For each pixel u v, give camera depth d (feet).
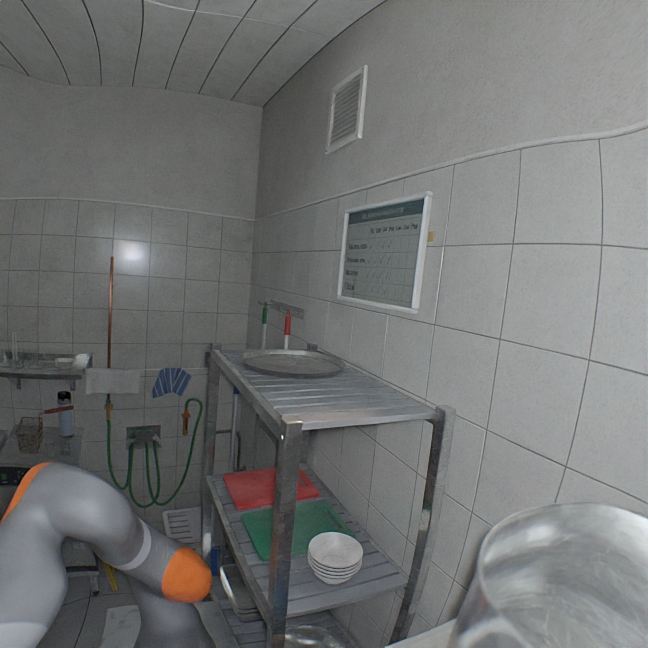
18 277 6.654
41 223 6.712
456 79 3.150
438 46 3.316
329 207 5.201
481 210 2.939
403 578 3.375
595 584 1.242
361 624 4.132
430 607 3.174
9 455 5.634
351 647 3.996
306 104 6.020
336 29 4.937
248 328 8.555
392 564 3.584
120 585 6.770
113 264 7.328
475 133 2.992
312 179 5.726
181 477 8.476
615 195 1.974
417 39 3.584
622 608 1.216
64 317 7.134
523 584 1.305
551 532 1.277
